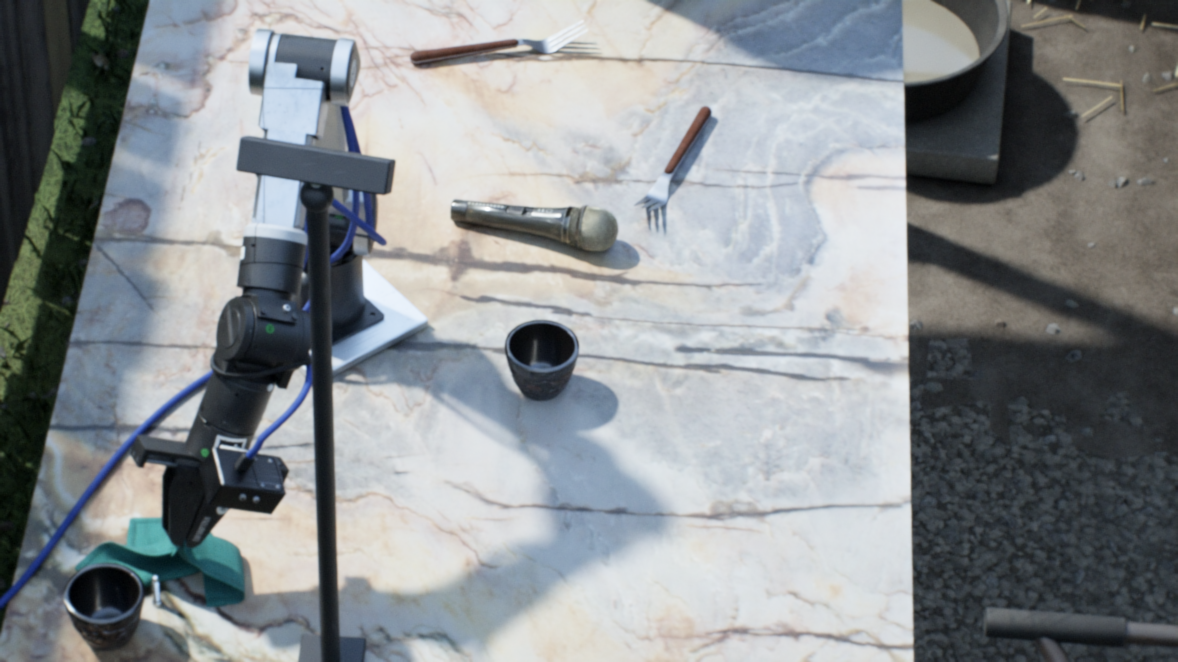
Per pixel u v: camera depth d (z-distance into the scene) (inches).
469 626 127.09
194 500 125.04
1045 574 169.55
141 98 147.98
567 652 126.34
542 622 127.34
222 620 126.91
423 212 143.32
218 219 142.61
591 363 137.22
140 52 150.19
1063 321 182.57
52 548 129.02
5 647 125.65
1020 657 165.53
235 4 152.78
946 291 183.95
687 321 139.13
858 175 145.88
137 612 124.40
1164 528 171.98
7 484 171.50
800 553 130.23
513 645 126.50
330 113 128.64
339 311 136.61
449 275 140.63
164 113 147.32
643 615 127.75
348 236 131.20
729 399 136.01
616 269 141.21
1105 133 193.72
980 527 171.66
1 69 172.90
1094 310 183.21
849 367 137.53
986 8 193.35
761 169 145.96
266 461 123.09
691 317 139.31
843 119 148.47
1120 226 187.93
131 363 136.39
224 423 123.31
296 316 122.61
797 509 131.86
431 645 126.37
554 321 135.65
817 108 148.94
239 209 143.09
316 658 125.13
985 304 183.27
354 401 135.27
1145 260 186.15
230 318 122.66
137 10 198.60
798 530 131.08
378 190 107.83
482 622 127.25
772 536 130.81
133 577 125.40
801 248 142.48
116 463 132.45
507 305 139.47
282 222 123.01
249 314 121.91
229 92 148.45
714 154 146.55
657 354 137.71
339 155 107.89
